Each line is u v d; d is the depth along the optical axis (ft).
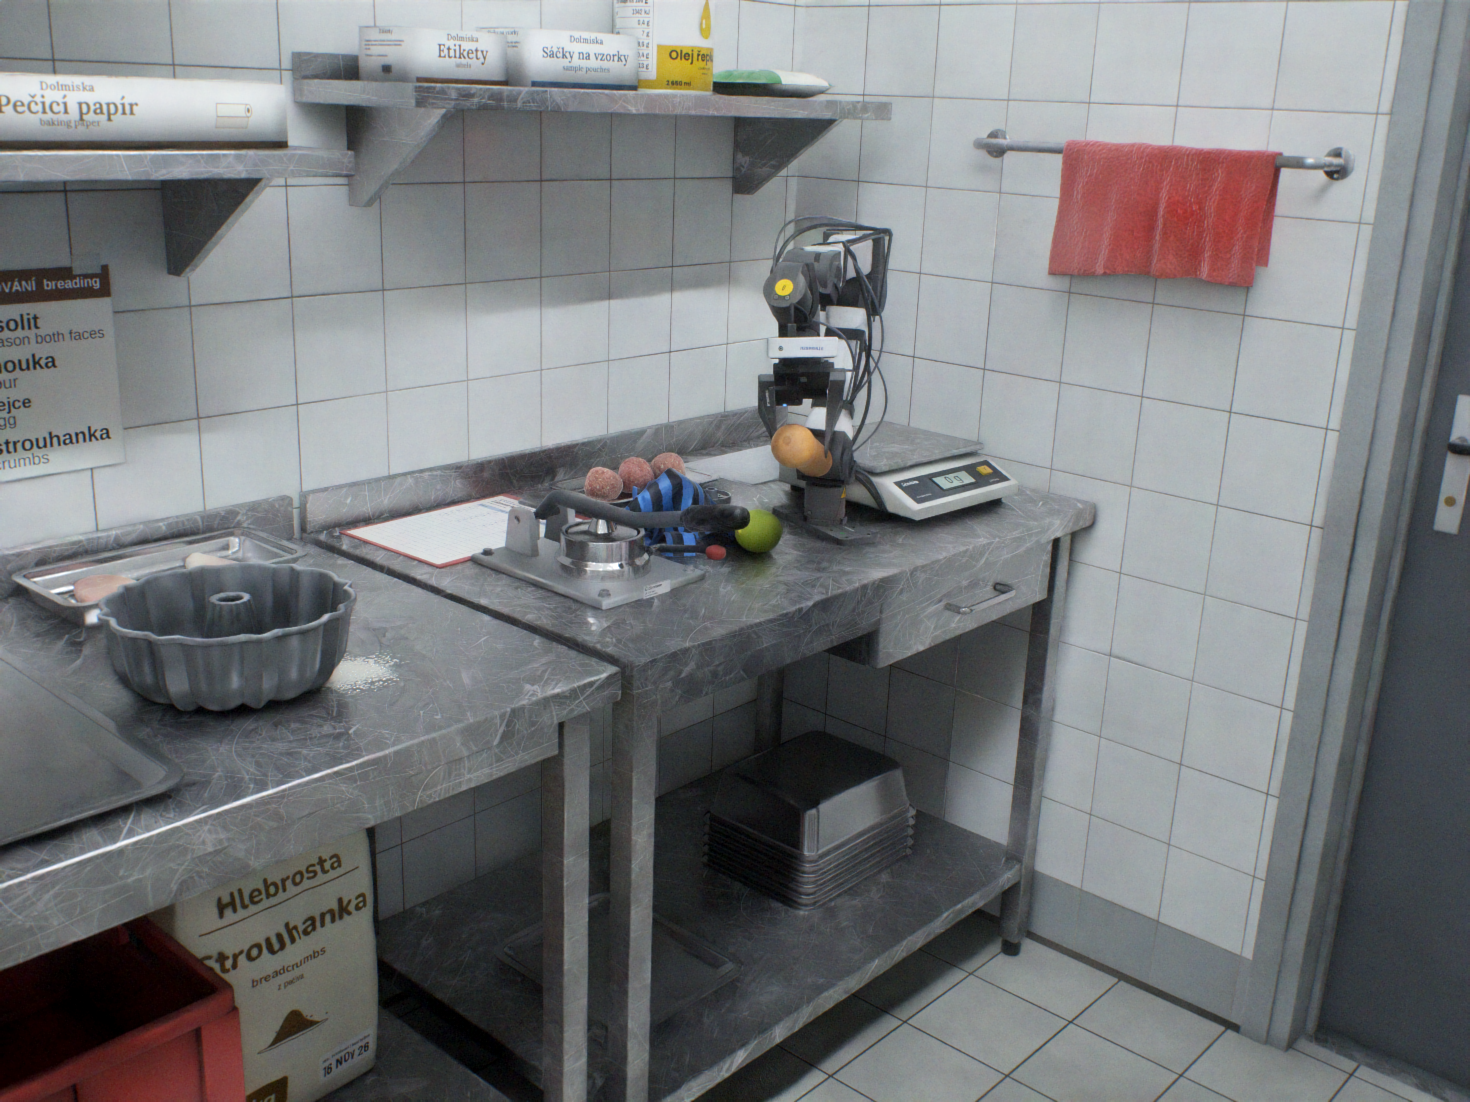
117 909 4.209
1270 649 7.613
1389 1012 7.893
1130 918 8.520
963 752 9.110
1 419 5.821
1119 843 8.470
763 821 8.110
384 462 7.276
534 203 7.608
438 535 6.930
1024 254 8.132
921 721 9.288
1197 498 7.723
